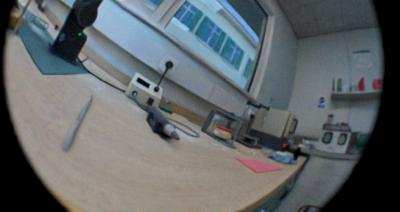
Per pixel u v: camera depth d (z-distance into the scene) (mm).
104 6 500
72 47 196
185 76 655
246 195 80
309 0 1041
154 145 152
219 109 807
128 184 52
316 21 1204
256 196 76
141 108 320
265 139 694
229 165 184
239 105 834
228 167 172
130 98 360
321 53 1219
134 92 345
